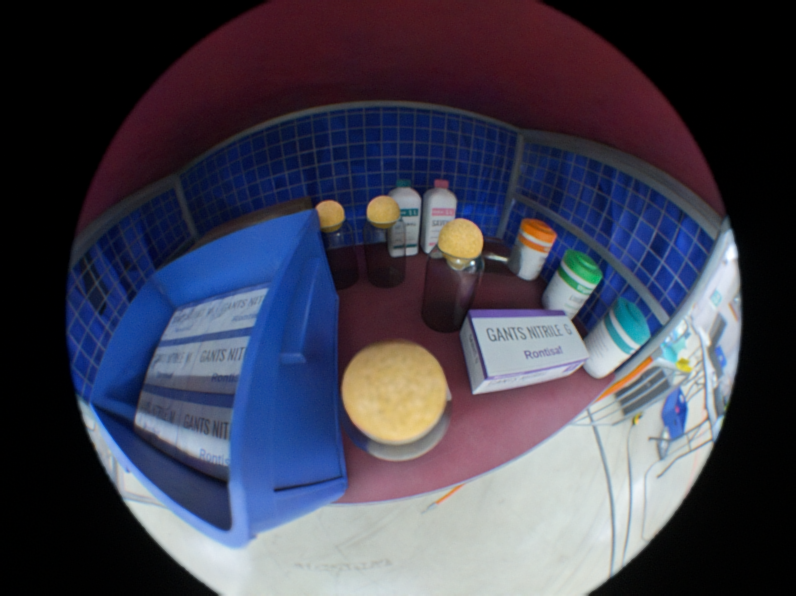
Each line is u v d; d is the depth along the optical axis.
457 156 0.480
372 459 0.216
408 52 0.083
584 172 0.272
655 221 0.121
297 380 0.151
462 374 0.313
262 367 0.095
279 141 0.333
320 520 0.454
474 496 0.564
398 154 0.455
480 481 0.616
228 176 0.336
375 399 0.091
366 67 0.119
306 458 0.118
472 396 0.285
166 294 0.252
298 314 0.153
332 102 0.258
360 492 0.179
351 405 0.098
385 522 0.488
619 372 0.259
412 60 0.104
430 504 0.555
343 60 0.090
